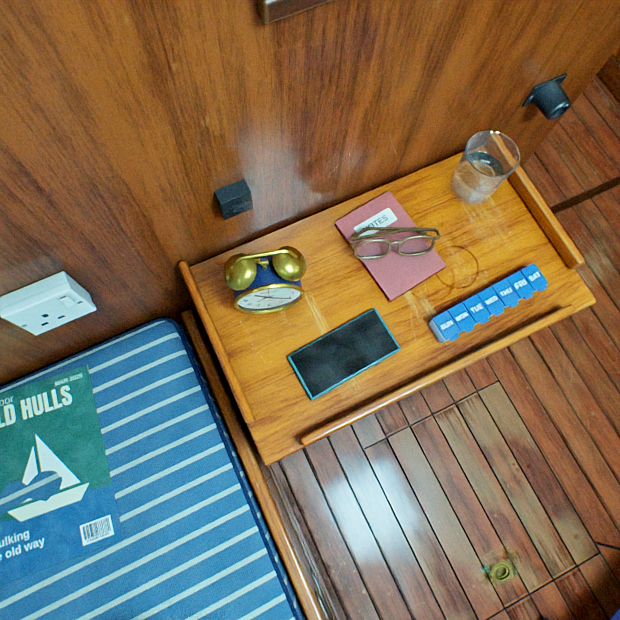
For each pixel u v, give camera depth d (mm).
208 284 733
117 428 791
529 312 729
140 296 769
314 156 630
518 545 1293
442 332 691
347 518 1305
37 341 748
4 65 342
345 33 461
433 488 1332
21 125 392
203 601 717
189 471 775
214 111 476
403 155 740
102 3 334
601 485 1342
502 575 1274
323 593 1198
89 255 602
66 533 739
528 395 1412
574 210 1598
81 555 730
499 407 1401
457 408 1399
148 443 783
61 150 434
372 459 1352
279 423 674
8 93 362
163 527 745
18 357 769
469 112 712
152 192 546
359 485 1331
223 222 677
